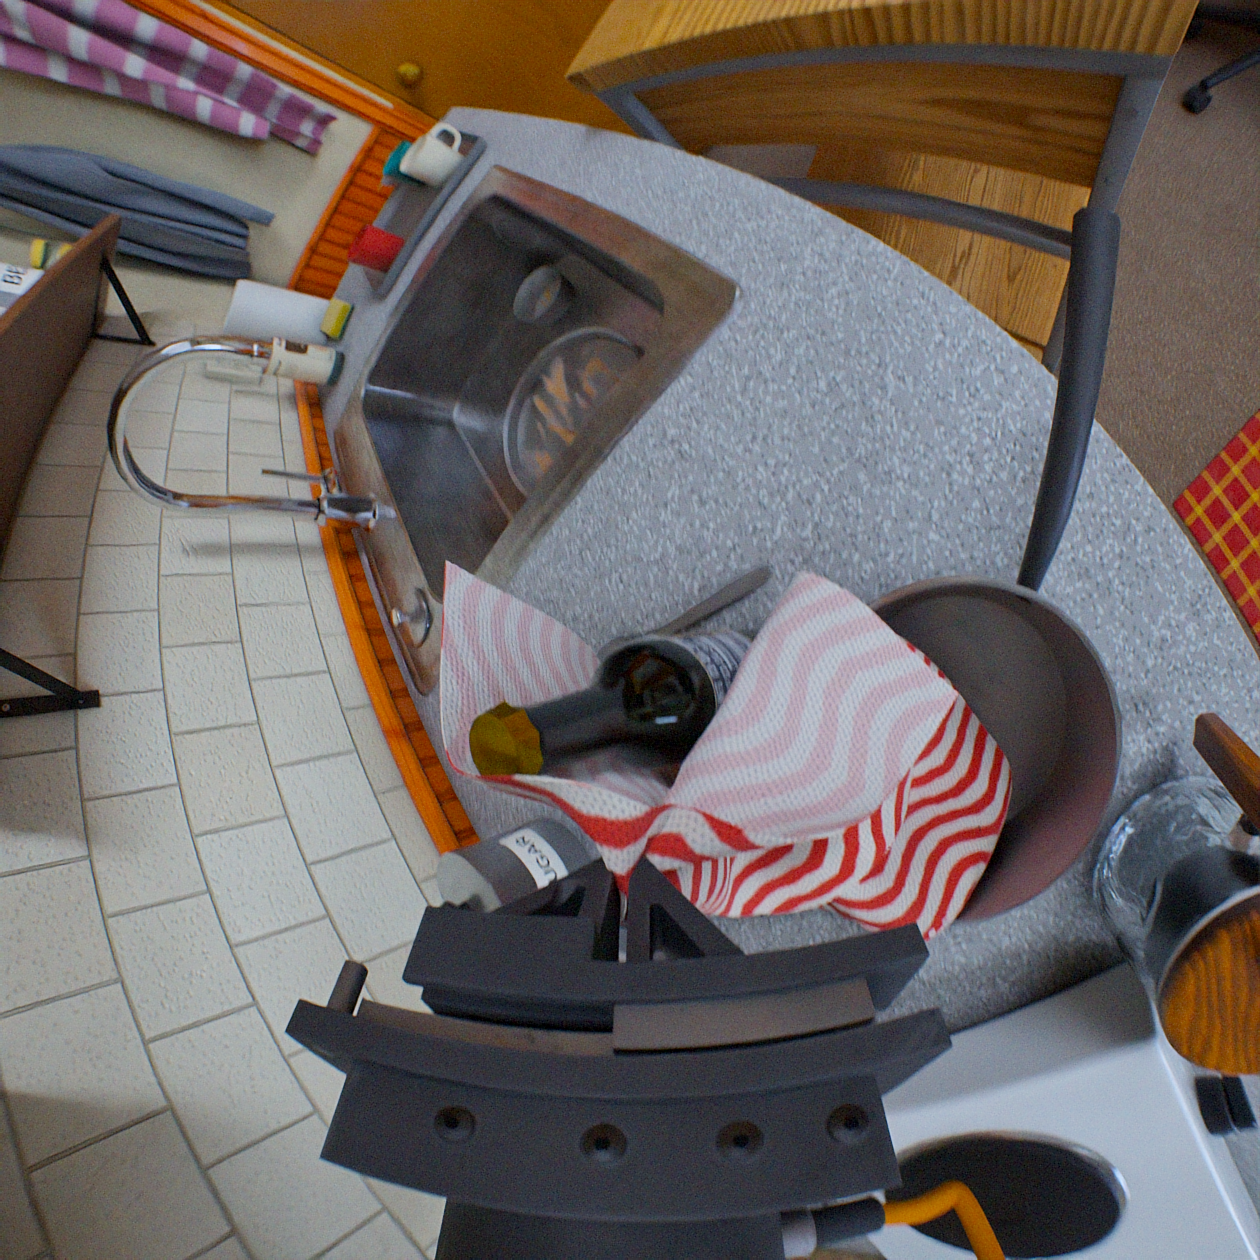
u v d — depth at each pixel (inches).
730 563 12.10
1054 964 6.96
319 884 13.36
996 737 8.35
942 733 8.62
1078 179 6.99
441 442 27.27
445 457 26.54
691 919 3.87
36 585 9.70
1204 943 2.69
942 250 19.62
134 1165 3.66
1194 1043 2.38
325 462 26.72
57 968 5.27
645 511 13.45
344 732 18.00
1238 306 15.37
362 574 23.88
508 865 13.39
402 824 17.29
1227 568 20.15
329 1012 2.05
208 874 10.60
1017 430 7.70
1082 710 6.30
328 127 24.17
